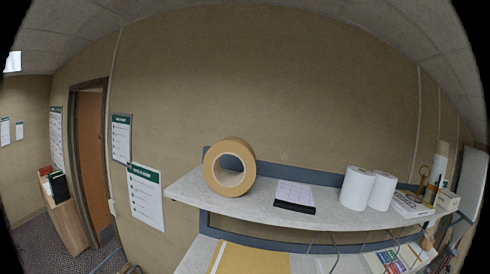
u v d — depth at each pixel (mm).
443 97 366
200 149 705
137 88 724
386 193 331
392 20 301
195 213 761
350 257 513
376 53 495
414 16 176
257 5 567
